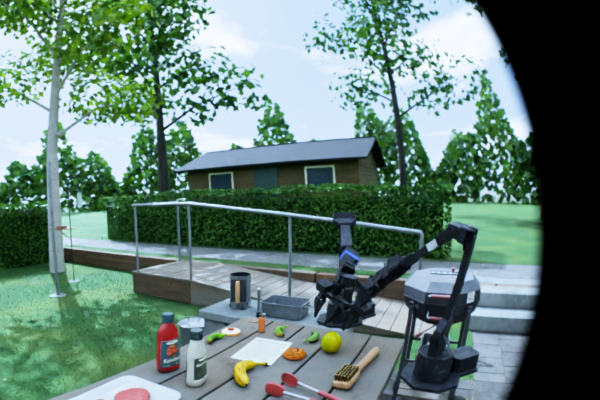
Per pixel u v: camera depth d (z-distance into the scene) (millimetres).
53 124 6885
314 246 5648
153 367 1171
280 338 1291
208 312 2634
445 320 707
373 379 846
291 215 3405
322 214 5517
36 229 8240
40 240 8219
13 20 5736
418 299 1443
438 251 3978
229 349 1256
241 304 2597
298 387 910
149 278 5026
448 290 1290
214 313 2593
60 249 7128
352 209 5136
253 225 6613
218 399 921
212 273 4748
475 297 1217
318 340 1211
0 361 2979
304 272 4303
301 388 900
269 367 1069
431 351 729
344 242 1225
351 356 1025
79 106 7931
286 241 6070
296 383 903
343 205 5172
